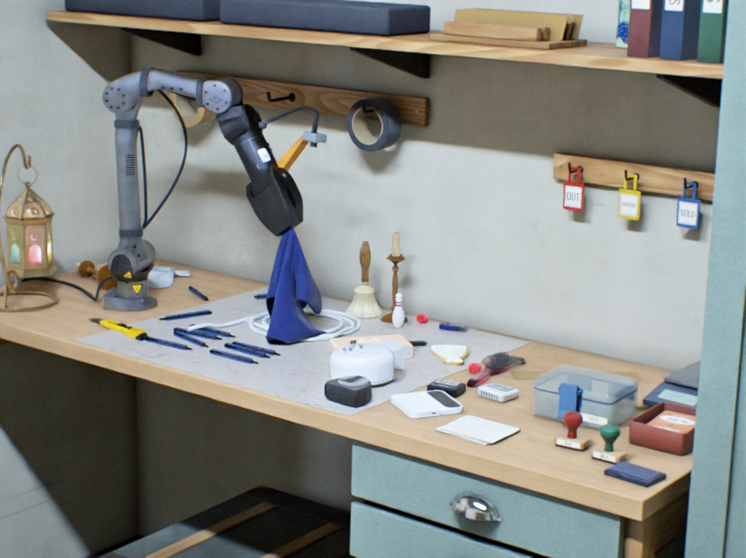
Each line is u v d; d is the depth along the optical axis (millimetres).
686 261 2737
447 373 2738
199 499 3674
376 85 3104
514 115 2909
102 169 3529
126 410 3729
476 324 3057
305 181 3273
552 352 2891
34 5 3284
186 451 3672
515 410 2542
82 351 2871
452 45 2633
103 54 3471
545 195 2899
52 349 2927
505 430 2423
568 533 2258
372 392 2618
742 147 2046
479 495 2348
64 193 3445
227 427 3566
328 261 3274
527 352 2887
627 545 2220
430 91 3022
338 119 3184
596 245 2848
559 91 2837
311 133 2911
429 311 3126
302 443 3423
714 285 2110
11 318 3048
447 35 2685
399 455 2437
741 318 2094
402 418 2488
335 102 3157
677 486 2249
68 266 3492
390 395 2604
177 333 2938
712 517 2179
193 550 3062
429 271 3107
